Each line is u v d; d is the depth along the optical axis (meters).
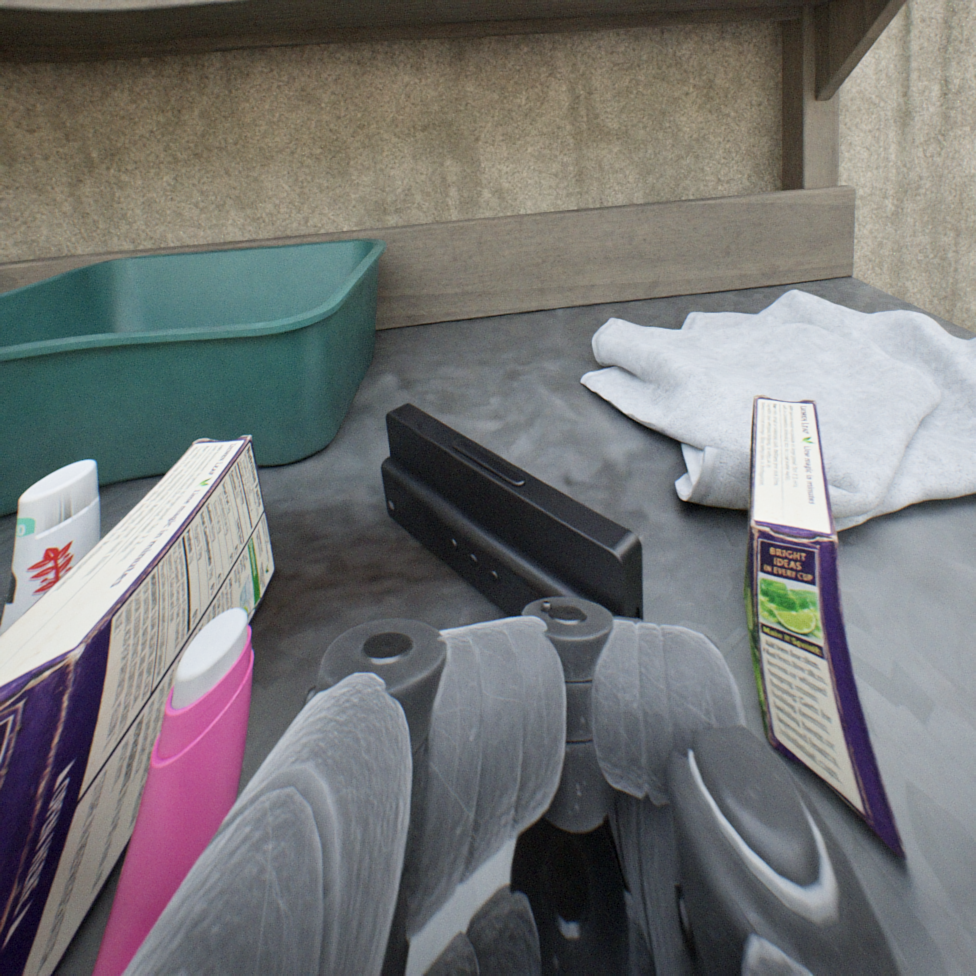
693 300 0.560
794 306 0.439
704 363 0.369
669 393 0.356
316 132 0.582
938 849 0.179
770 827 0.095
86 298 0.448
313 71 0.573
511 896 0.109
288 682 0.209
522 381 0.421
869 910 0.097
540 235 0.545
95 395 0.307
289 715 0.201
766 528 0.171
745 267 0.577
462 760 0.095
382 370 0.455
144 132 0.560
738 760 0.100
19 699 0.158
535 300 0.553
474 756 0.096
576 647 0.110
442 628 0.220
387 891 0.083
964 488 0.267
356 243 0.488
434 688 0.096
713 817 0.097
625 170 0.631
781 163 0.654
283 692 0.207
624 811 0.113
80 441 0.314
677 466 0.313
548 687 0.104
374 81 0.582
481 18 0.505
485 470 0.232
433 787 0.093
